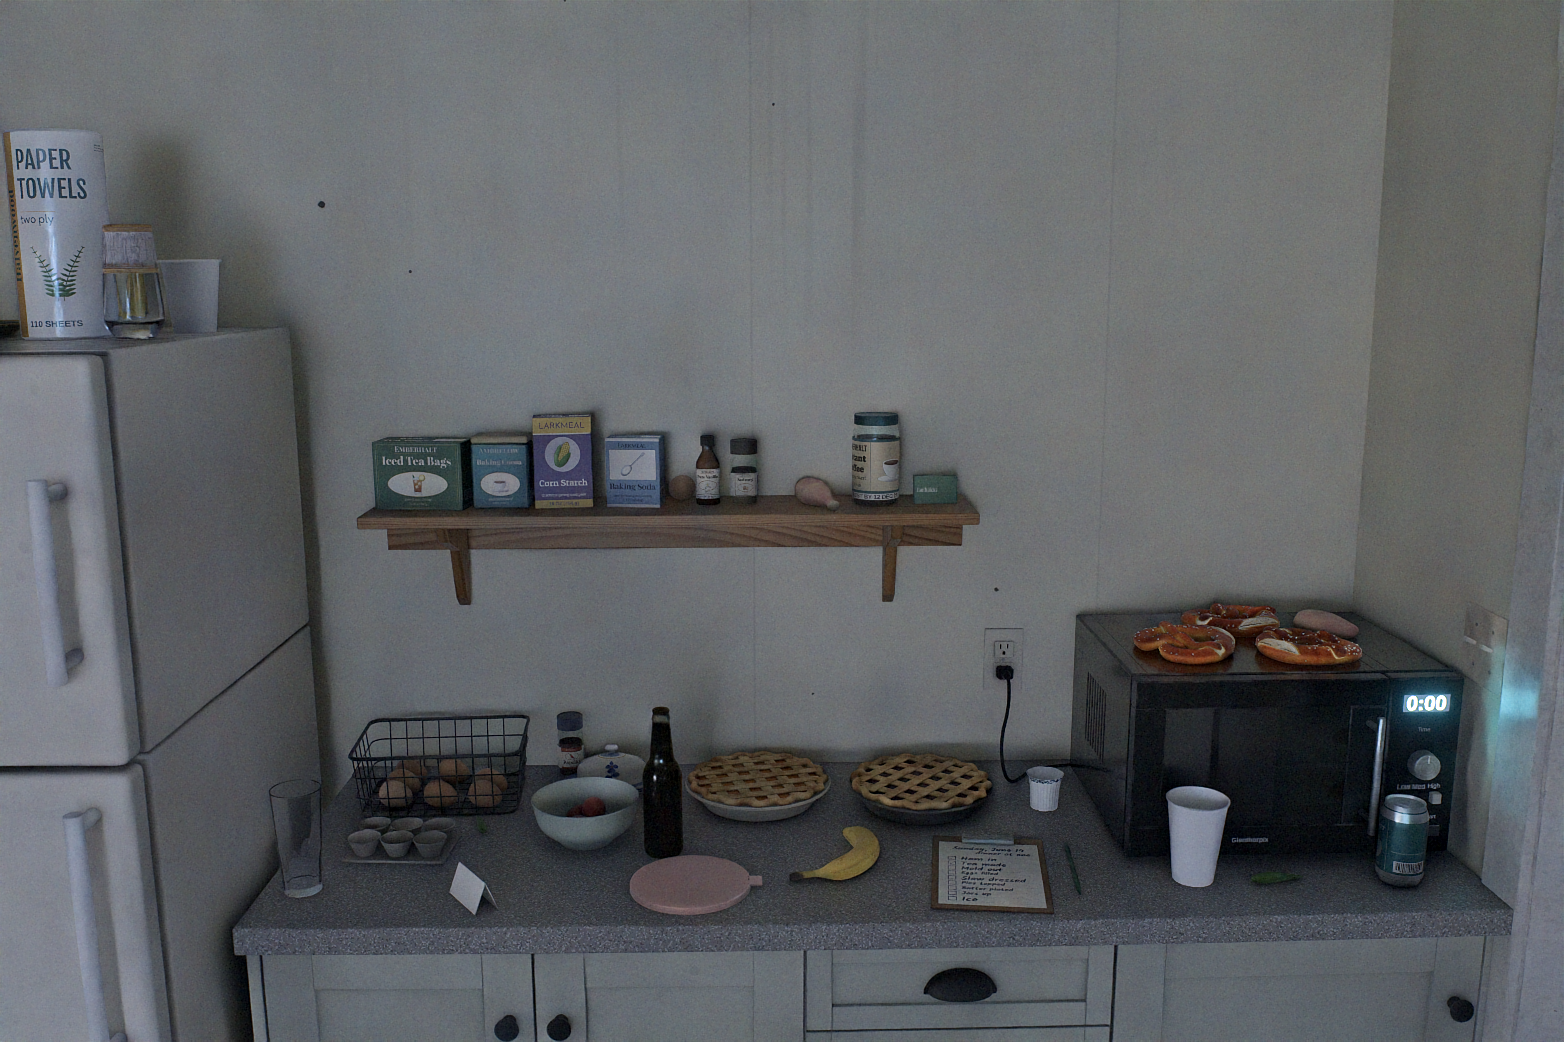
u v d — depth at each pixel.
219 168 2.238
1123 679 2.035
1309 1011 1.938
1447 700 1.976
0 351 1.580
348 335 2.294
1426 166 2.132
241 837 1.974
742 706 2.431
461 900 1.906
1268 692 1.968
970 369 2.328
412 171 2.246
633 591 2.387
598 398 2.323
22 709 1.593
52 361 1.521
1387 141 2.263
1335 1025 1.943
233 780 1.946
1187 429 2.355
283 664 2.162
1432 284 2.119
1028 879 1.965
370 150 2.238
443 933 1.834
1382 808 1.947
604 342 2.306
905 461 2.355
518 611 2.389
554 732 2.432
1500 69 1.911
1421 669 2.005
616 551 2.373
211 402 1.878
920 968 1.911
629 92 2.231
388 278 2.278
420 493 2.220
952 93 2.242
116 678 1.593
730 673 2.419
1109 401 2.343
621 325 2.301
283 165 2.240
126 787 1.617
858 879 1.979
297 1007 1.894
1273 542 2.396
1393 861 1.929
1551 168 1.762
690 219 2.271
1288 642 2.047
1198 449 2.362
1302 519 2.389
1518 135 1.869
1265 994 1.931
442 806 2.229
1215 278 2.308
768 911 1.881
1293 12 2.229
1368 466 2.351
